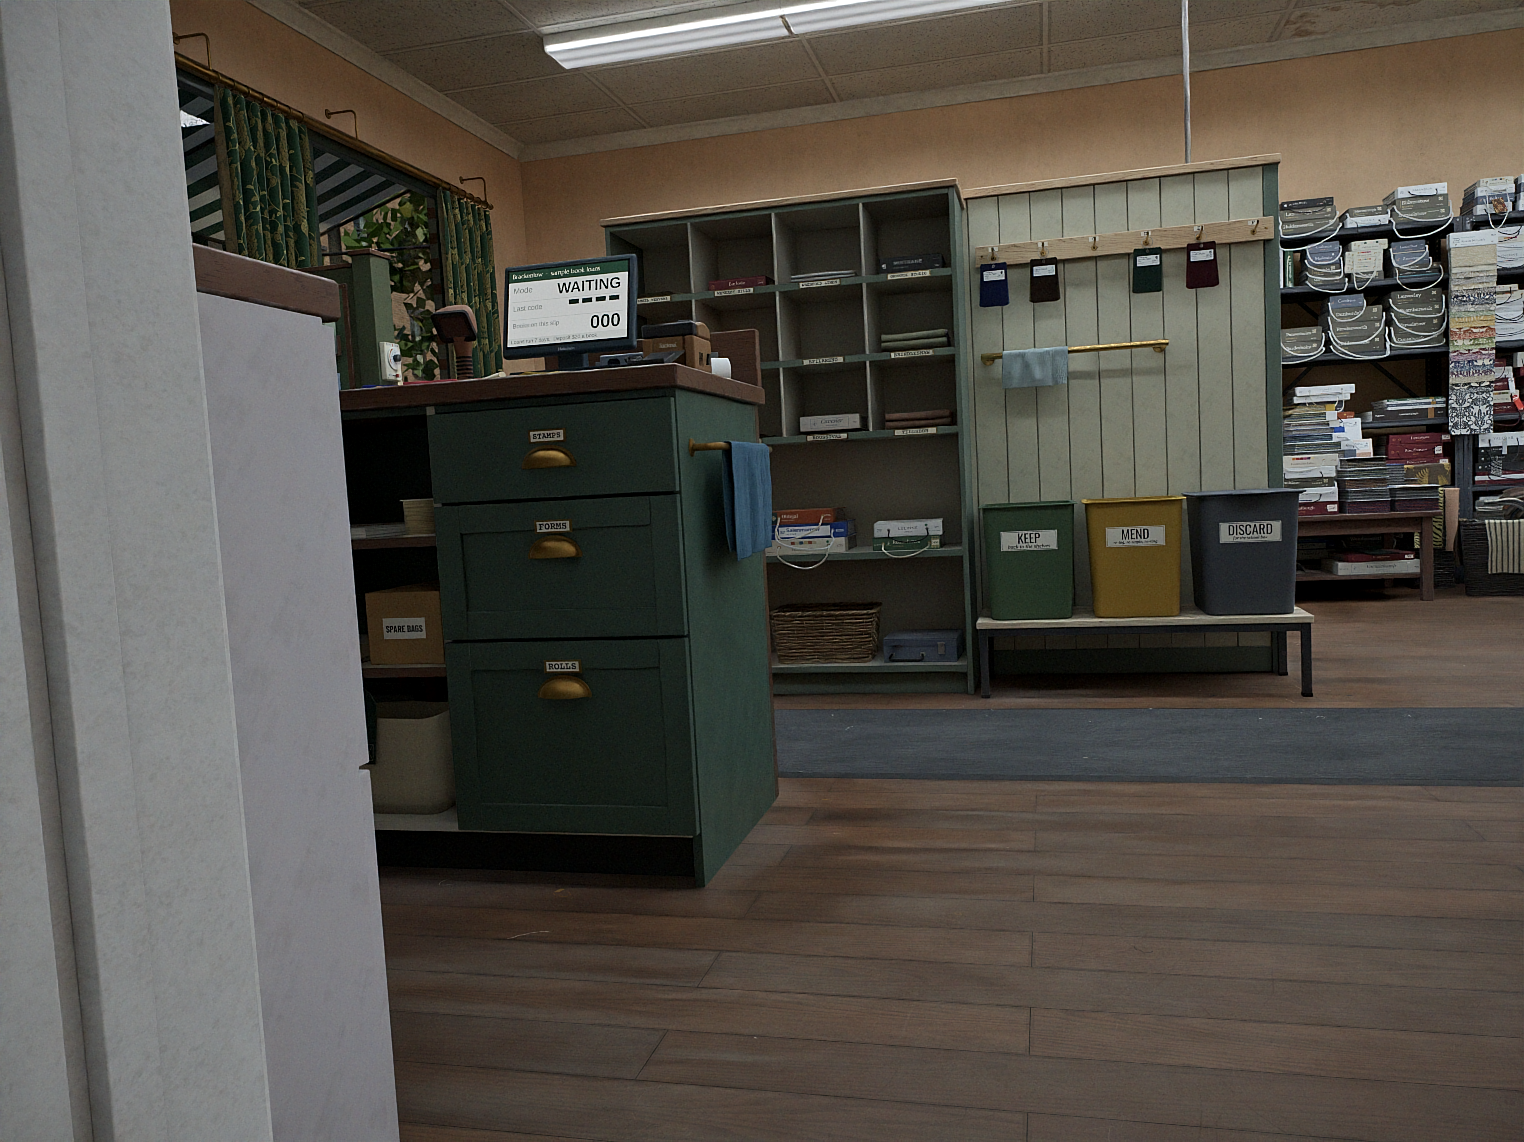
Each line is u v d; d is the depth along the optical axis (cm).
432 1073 139.8
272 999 84.4
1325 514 529.9
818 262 391.5
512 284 240.4
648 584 195.7
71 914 47.5
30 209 45.5
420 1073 140.0
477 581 203.6
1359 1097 124.0
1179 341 367.1
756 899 192.4
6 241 45.3
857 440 390.7
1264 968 156.3
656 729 197.7
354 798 95.0
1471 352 567.4
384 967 98.9
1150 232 364.2
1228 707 321.5
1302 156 631.8
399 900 201.3
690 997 156.8
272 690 85.5
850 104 683.4
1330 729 287.5
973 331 382.5
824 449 396.7
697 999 156.0
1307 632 328.6
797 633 375.9
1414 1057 131.6
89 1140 48.1
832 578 400.1
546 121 690.6
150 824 51.9
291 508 88.3
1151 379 370.1
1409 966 154.7
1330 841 206.0
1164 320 367.7
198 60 460.3
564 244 741.2
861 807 242.8
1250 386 363.1
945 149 677.8
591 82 629.2
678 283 404.2
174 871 53.2
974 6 554.8
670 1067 138.1
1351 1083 126.8
